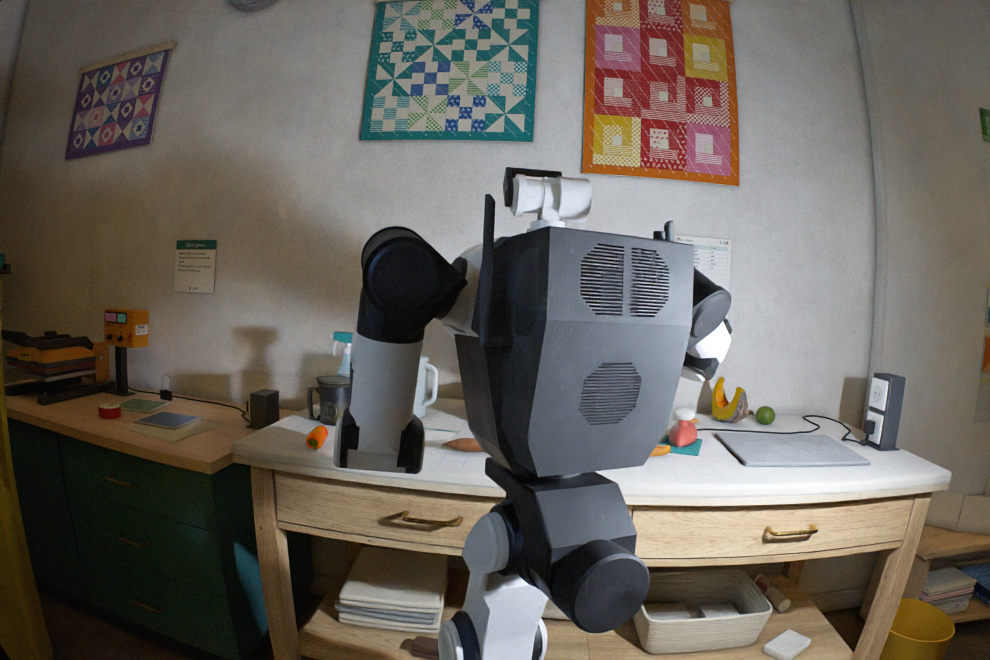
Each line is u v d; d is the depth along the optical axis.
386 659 1.252
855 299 1.746
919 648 1.060
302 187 1.887
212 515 1.268
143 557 1.304
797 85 1.721
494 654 0.859
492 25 1.789
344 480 1.150
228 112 1.898
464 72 1.806
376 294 0.604
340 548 1.947
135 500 1.292
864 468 1.098
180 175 1.928
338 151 1.870
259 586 1.482
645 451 0.668
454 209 1.847
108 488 1.301
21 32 1.991
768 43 1.721
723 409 1.621
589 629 0.575
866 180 1.717
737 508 1.085
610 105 1.773
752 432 1.500
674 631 1.289
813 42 1.702
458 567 1.912
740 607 1.484
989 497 1.414
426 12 1.805
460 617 0.917
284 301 1.913
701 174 1.760
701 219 1.782
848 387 1.763
